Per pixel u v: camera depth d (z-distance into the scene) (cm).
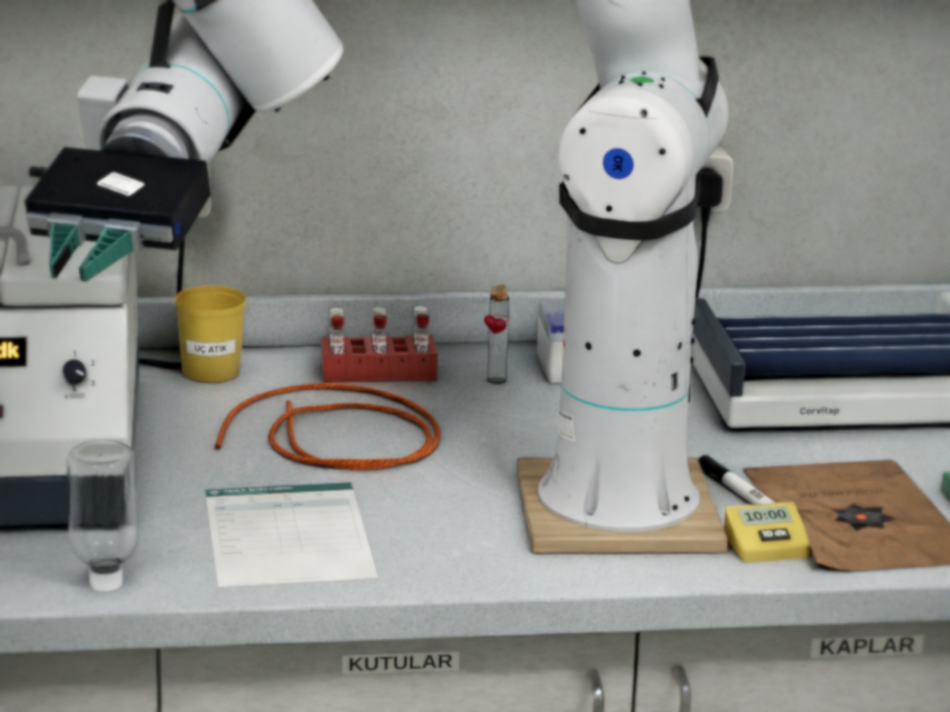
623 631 205.0
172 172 186.5
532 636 207.5
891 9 254.6
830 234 264.2
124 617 198.4
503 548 211.8
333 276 258.9
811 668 212.4
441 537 213.6
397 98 251.7
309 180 254.2
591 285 206.1
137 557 208.1
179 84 193.1
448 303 258.8
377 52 249.4
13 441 208.0
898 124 260.0
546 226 259.6
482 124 254.0
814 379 241.6
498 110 253.6
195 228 254.7
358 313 258.0
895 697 214.7
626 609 204.1
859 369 240.7
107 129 194.0
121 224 181.2
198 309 251.2
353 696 207.7
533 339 261.8
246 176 253.1
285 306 256.6
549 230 259.9
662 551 211.4
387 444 233.6
